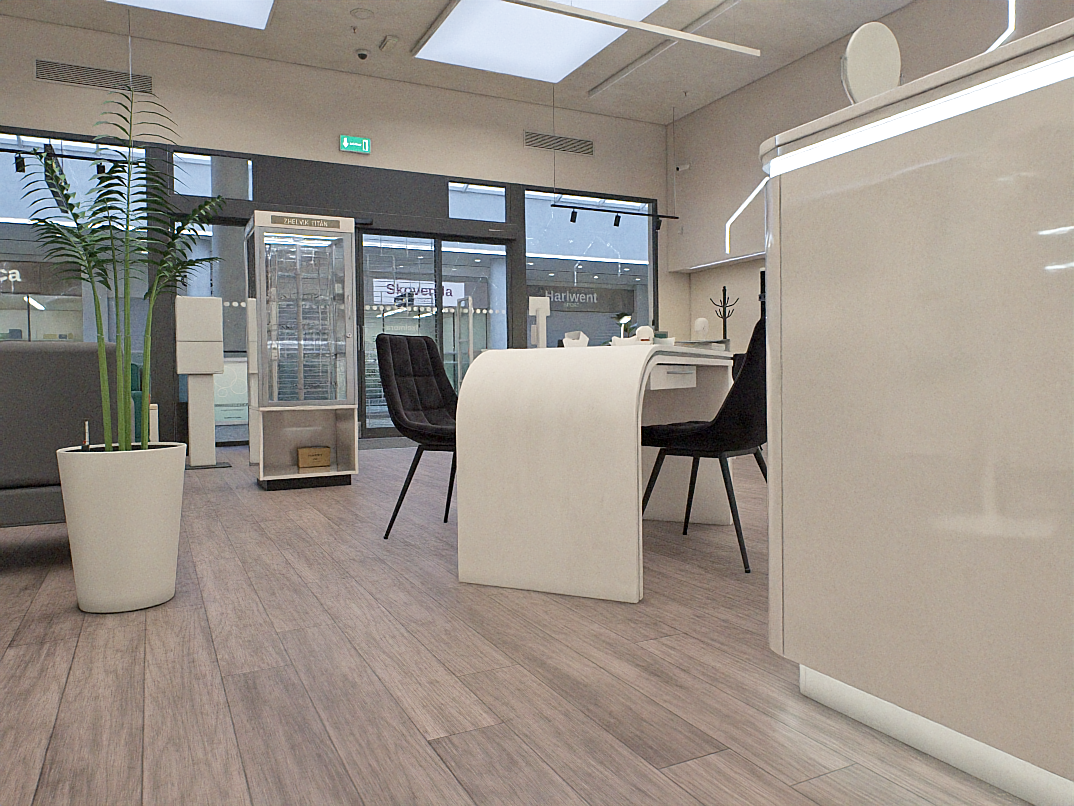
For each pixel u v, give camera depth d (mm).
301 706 1537
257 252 4485
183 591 2397
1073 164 1026
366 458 6403
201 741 1393
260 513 3798
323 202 8230
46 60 7101
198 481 5064
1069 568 1042
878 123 1302
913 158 1239
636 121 10058
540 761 1303
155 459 2195
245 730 1434
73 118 7211
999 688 1132
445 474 5251
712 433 2569
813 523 1444
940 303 1202
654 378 2424
